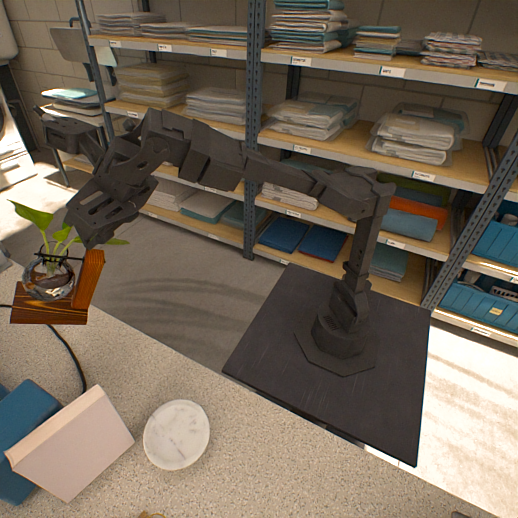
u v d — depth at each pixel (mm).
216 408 604
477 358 1706
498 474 1274
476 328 1727
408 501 492
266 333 792
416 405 656
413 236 1636
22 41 3007
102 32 1893
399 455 581
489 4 1407
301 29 1344
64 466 433
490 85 1124
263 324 813
